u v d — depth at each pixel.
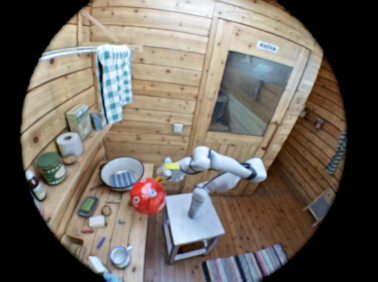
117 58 0.487
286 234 1.553
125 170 1.209
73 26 0.652
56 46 0.564
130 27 0.871
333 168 1.575
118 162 1.180
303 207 1.925
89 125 0.898
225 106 3.018
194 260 1.266
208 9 0.851
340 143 1.441
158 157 1.492
